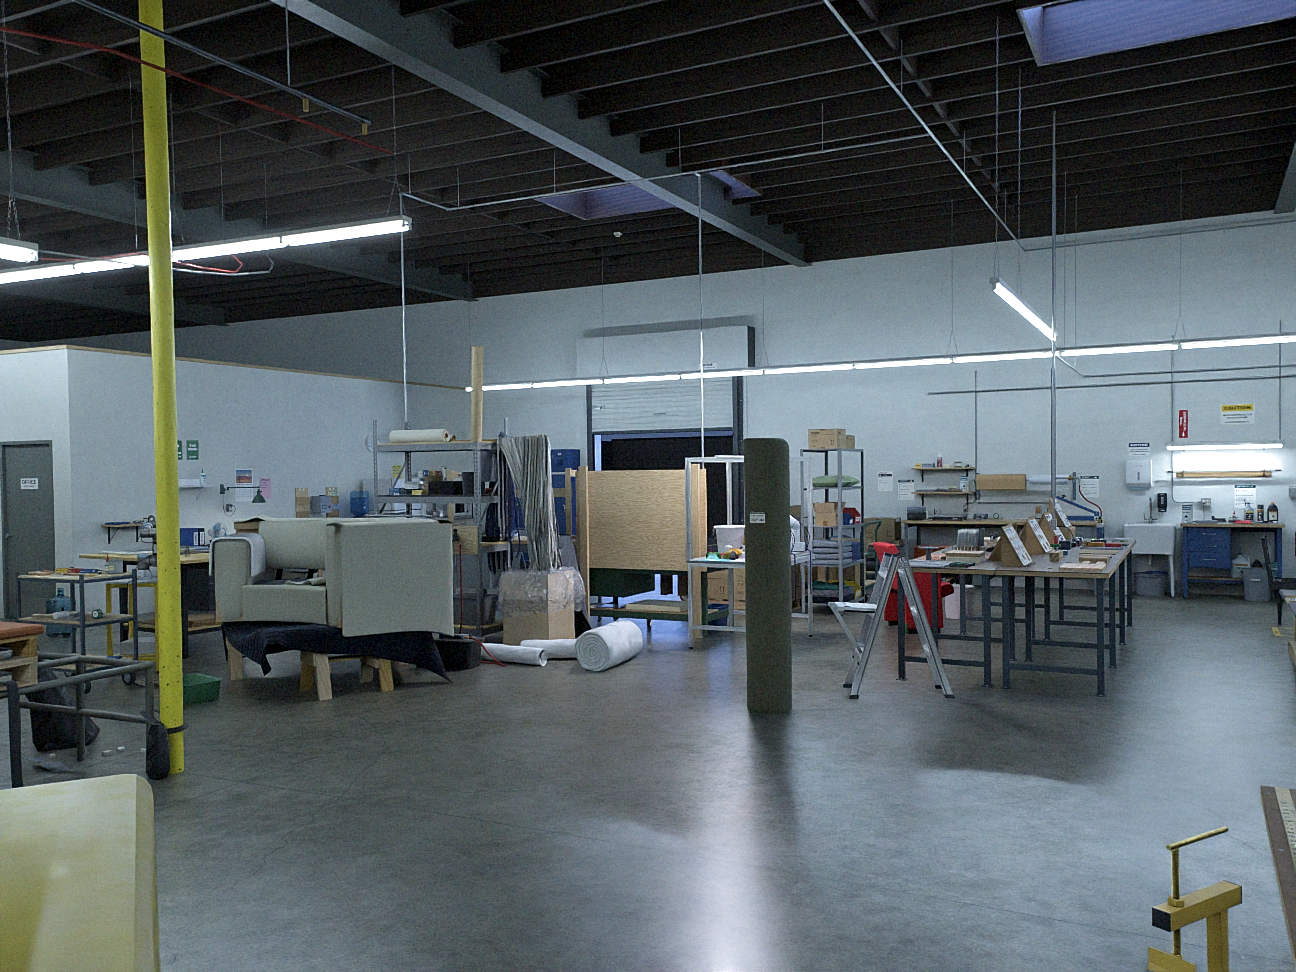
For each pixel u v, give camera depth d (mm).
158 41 5777
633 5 7437
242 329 20684
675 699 7489
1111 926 3763
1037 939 3660
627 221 14359
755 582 7031
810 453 15522
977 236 14334
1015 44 8603
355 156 10964
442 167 11973
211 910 4003
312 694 7863
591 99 9687
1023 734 6418
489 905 3987
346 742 6437
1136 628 10523
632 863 4384
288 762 6017
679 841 4634
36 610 12324
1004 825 4805
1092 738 6316
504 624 9534
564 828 4823
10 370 12374
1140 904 3949
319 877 4298
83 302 18249
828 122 9979
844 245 15164
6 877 836
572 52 8360
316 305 19741
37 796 1031
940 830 4743
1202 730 6495
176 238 14817
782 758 5934
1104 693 7470
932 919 3821
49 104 9373
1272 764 5765
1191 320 13260
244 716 7189
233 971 3512
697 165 11646
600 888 4129
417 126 10593
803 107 10044
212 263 16285
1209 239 13154
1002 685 7825
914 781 5479
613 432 16922
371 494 15898
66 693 6596
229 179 11783
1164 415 13418
